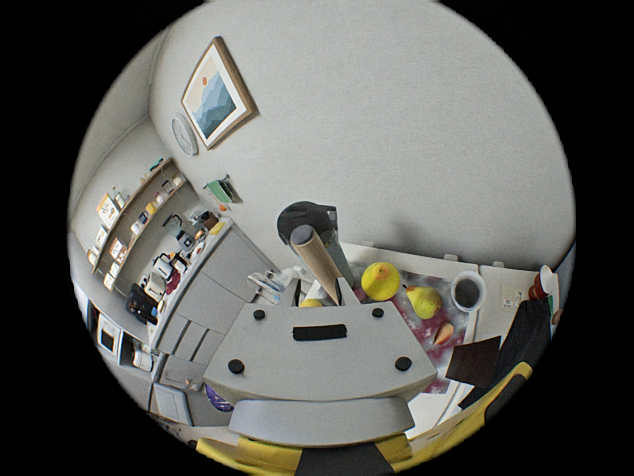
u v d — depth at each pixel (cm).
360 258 43.8
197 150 65.1
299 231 14.7
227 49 17.3
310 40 15.2
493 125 11.7
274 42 16.3
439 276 30.9
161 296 79.2
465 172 22.7
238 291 133.3
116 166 42.5
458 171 23.7
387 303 7.5
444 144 21.8
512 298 15.1
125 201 56.3
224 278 120.4
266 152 46.6
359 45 13.9
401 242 49.5
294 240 14.1
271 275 176.1
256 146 46.2
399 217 42.3
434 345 20.9
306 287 150.3
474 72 6.7
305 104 29.0
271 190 62.3
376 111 24.3
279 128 37.2
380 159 32.4
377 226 49.7
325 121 30.9
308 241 14.0
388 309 7.0
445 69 10.3
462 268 28.9
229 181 74.0
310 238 14.0
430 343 21.7
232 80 25.3
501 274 21.1
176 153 83.5
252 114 36.1
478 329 17.5
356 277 39.8
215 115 38.2
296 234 14.6
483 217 25.9
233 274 128.4
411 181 32.3
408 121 22.6
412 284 32.8
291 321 6.4
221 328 114.6
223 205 108.3
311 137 35.9
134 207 72.7
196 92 30.5
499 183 18.0
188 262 94.3
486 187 21.1
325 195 50.4
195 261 96.3
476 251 33.6
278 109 32.3
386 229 48.7
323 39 14.5
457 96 13.1
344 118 28.5
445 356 17.9
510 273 19.2
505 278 19.7
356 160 35.7
